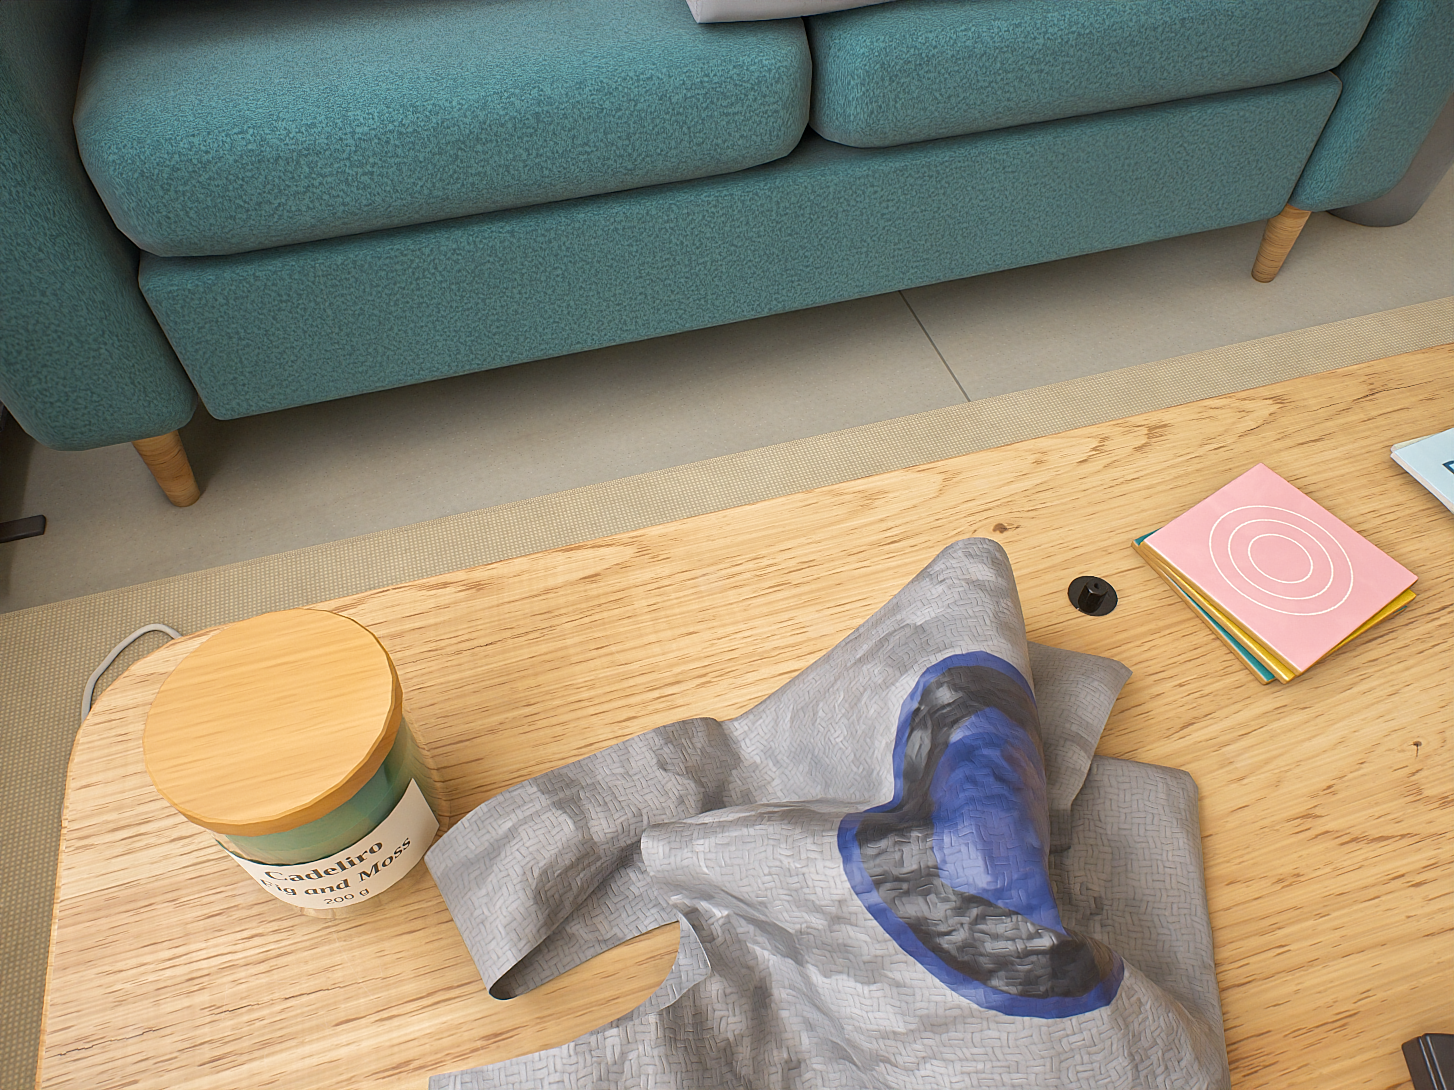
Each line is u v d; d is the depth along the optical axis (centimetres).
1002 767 34.1
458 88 79.5
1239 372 123.3
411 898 41.2
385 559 104.2
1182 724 46.6
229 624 49.3
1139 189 109.3
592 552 52.2
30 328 81.8
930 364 124.7
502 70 80.2
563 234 92.3
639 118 84.7
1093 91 96.4
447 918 40.8
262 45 80.2
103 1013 38.4
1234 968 40.0
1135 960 39.2
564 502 109.2
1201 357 124.9
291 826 33.4
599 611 50.0
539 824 38.7
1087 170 105.1
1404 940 40.7
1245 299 133.2
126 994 38.9
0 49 69.4
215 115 76.0
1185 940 39.3
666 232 95.4
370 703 35.2
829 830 34.4
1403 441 57.9
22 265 77.8
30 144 72.8
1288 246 130.2
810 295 106.8
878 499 54.7
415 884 41.6
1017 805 33.1
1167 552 50.8
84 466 112.6
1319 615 48.6
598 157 86.2
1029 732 36.7
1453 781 45.0
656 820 40.2
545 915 37.9
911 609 41.7
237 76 77.5
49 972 39.4
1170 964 38.9
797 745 43.3
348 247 87.5
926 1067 33.1
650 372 123.1
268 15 83.0
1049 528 53.6
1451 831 43.6
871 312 130.6
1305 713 47.0
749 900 35.4
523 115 81.6
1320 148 113.3
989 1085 32.5
